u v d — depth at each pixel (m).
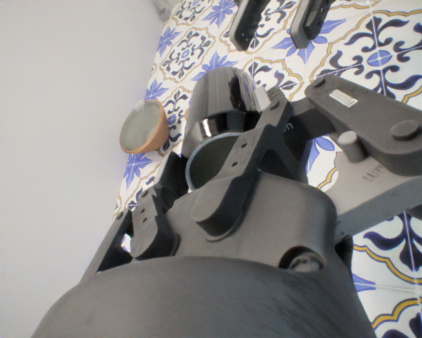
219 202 0.065
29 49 0.503
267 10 0.586
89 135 0.593
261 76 0.518
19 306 0.446
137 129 0.638
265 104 0.115
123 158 0.668
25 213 0.468
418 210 0.058
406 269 0.282
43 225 0.492
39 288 0.475
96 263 0.111
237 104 0.143
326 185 0.365
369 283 0.296
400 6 0.404
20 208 0.463
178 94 0.661
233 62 0.584
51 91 0.531
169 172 0.150
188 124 0.156
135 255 0.075
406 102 0.347
